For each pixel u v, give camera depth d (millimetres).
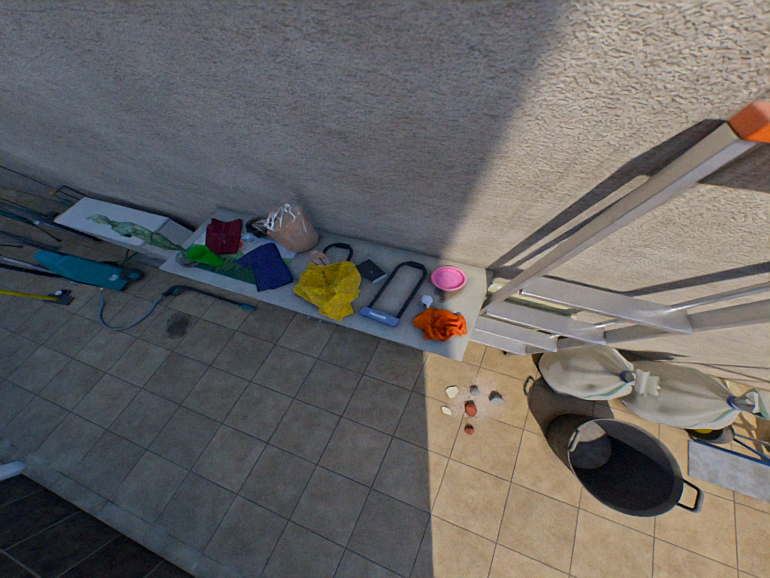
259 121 489
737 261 469
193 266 936
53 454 1381
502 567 1069
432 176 494
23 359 1643
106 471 1328
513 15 242
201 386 1488
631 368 1054
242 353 1560
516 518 1135
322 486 1236
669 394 1069
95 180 1251
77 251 2026
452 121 368
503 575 1059
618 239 509
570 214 481
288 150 551
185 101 497
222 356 1560
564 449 1063
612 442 1218
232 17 320
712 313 533
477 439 1278
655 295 685
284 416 1386
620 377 1010
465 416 1326
